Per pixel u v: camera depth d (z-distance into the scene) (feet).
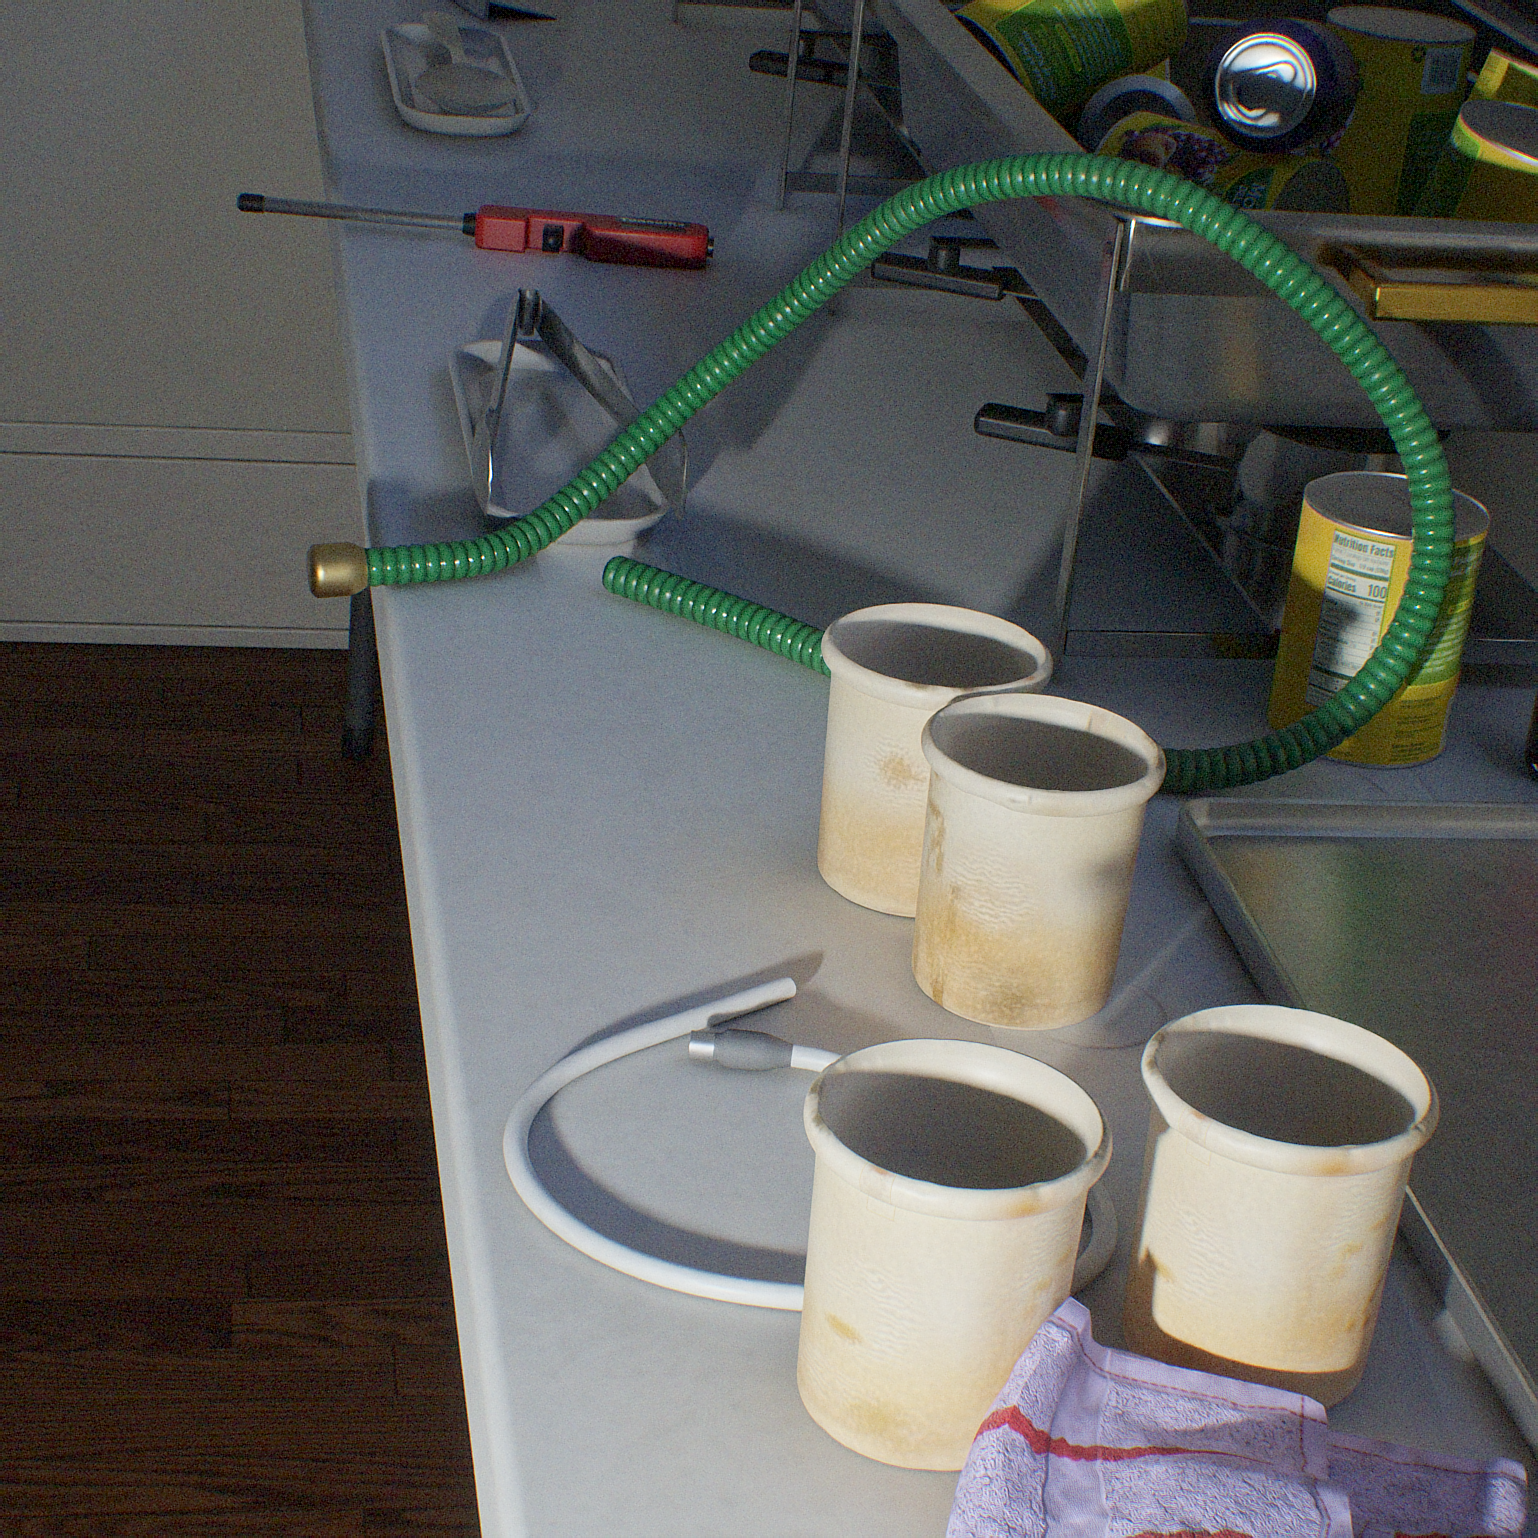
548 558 4.826
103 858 9.080
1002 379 5.810
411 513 4.940
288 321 10.100
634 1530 2.806
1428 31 5.453
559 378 5.531
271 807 9.465
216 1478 6.670
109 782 9.512
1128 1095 3.558
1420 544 4.232
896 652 3.974
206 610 10.419
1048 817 3.538
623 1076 3.494
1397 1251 3.324
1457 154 4.728
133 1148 7.758
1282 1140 3.158
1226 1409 2.932
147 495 10.223
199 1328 7.132
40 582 10.290
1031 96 4.814
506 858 3.931
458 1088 3.448
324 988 8.537
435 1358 7.114
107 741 9.760
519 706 4.337
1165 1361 3.045
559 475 5.103
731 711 4.387
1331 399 4.527
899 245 6.534
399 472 5.095
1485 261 4.413
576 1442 2.910
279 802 9.499
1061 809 3.518
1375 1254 2.992
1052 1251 2.850
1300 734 4.258
